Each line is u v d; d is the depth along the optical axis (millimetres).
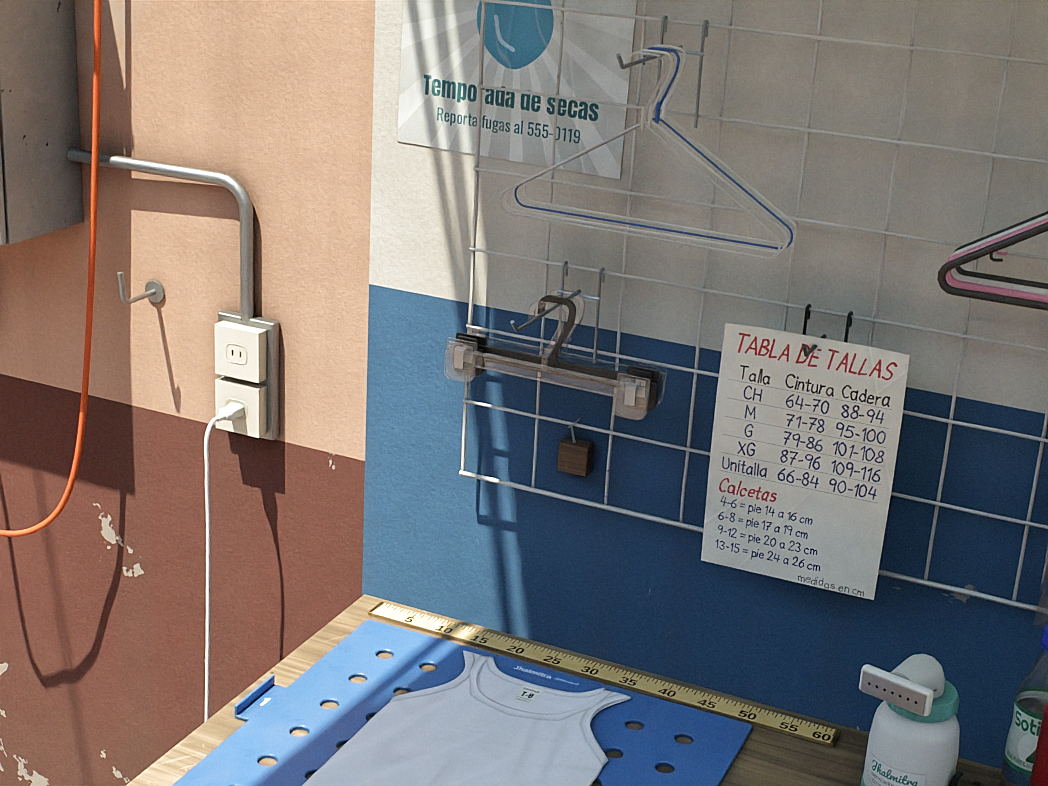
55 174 2190
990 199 1731
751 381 1821
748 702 1917
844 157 1784
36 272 2329
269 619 2339
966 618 1885
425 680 1914
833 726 1878
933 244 1771
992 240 1622
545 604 2129
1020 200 1718
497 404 2068
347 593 2264
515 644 2007
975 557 1858
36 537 2489
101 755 2574
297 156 2084
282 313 2168
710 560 1911
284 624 2330
